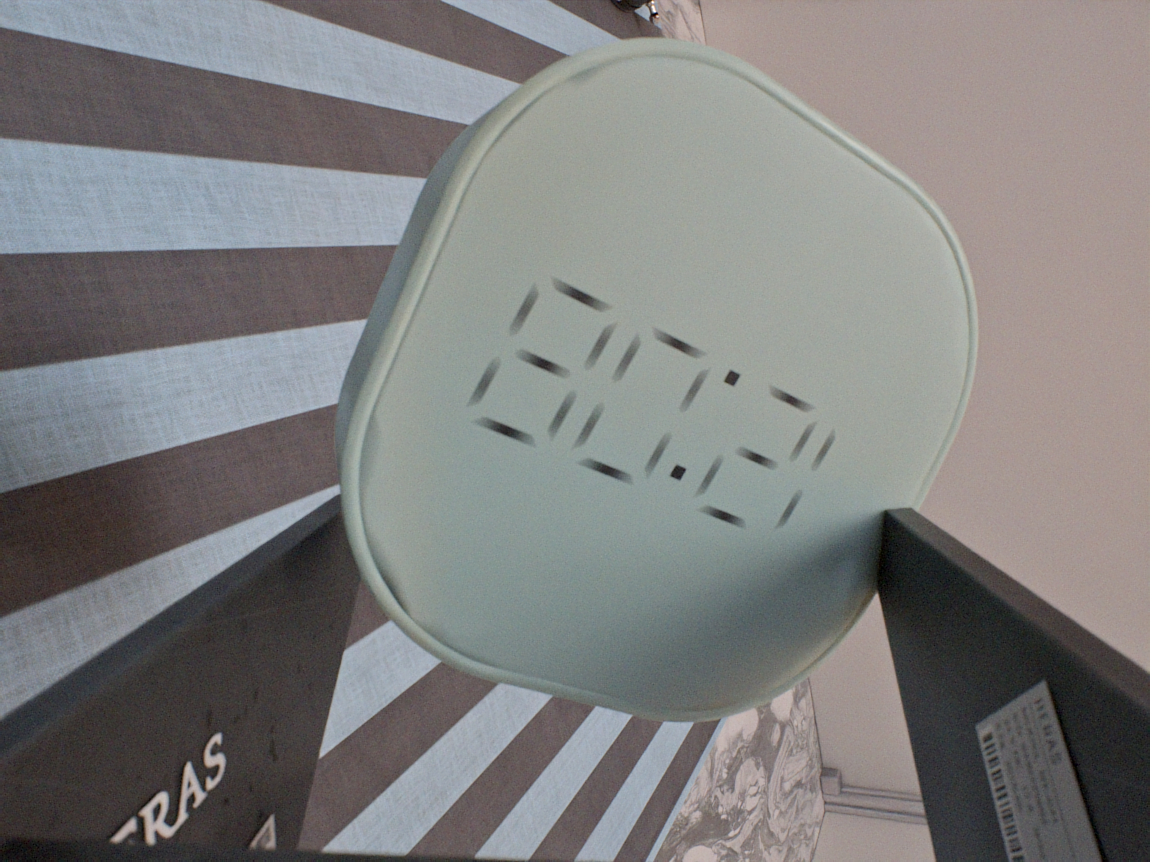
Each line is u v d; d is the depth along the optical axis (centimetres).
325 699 10.6
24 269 17.8
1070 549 64.4
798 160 9.5
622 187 8.8
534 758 34.0
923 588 9.9
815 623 11.4
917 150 62.5
